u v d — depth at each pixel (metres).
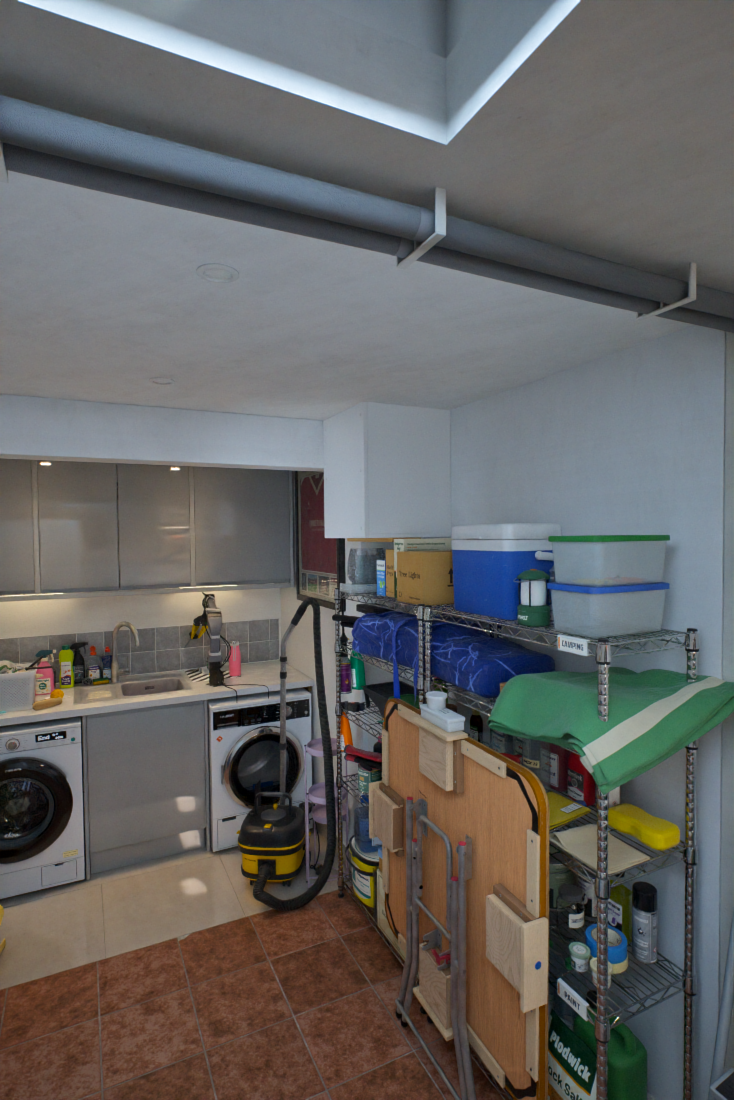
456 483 2.609
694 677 1.545
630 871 1.818
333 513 2.760
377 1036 2.102
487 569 1.891
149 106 0.762
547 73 0.714
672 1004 1.698
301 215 0.925
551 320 1.542
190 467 3.520
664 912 1.714
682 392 1.625
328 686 3.391
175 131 0.809
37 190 0.943
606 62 0.698
